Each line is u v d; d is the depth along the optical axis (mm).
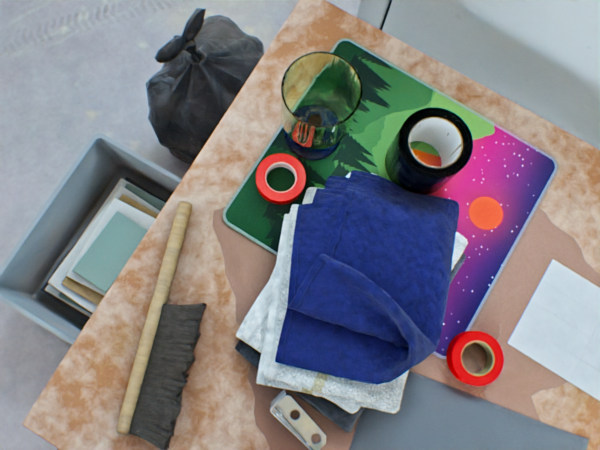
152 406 696
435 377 745
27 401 1389
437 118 724
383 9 1017
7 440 1369
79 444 715
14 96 1542
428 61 835
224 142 800
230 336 747
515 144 810
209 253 768
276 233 773
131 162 1385
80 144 1521
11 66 1559
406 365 650
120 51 1578
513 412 739
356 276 678
